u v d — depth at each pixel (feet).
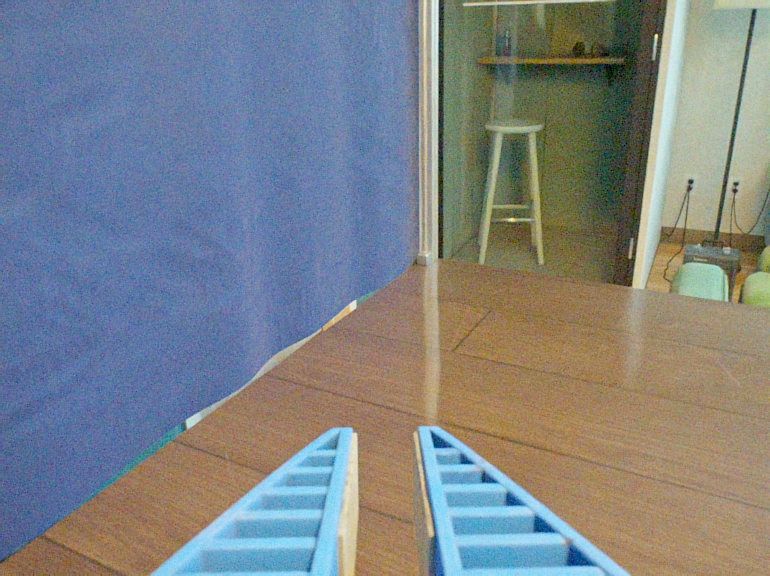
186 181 1.998
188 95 1.945
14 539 1.653
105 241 1.783
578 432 2.063
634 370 2.411
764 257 3.923
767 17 10.517
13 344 1.568
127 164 1.814
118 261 1.834
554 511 1.739
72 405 1.750
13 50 1.473
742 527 1.669
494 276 3.315
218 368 2.254
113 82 1.734
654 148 8.641
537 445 2.006
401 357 2.548
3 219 1.503
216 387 2.264
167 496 1.833
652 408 2.178
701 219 11.987
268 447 2.031
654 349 2.557
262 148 2.322
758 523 1.681
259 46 2.221
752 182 11.427
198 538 0.302
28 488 1.662
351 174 2.867
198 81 1.965
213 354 2.223
